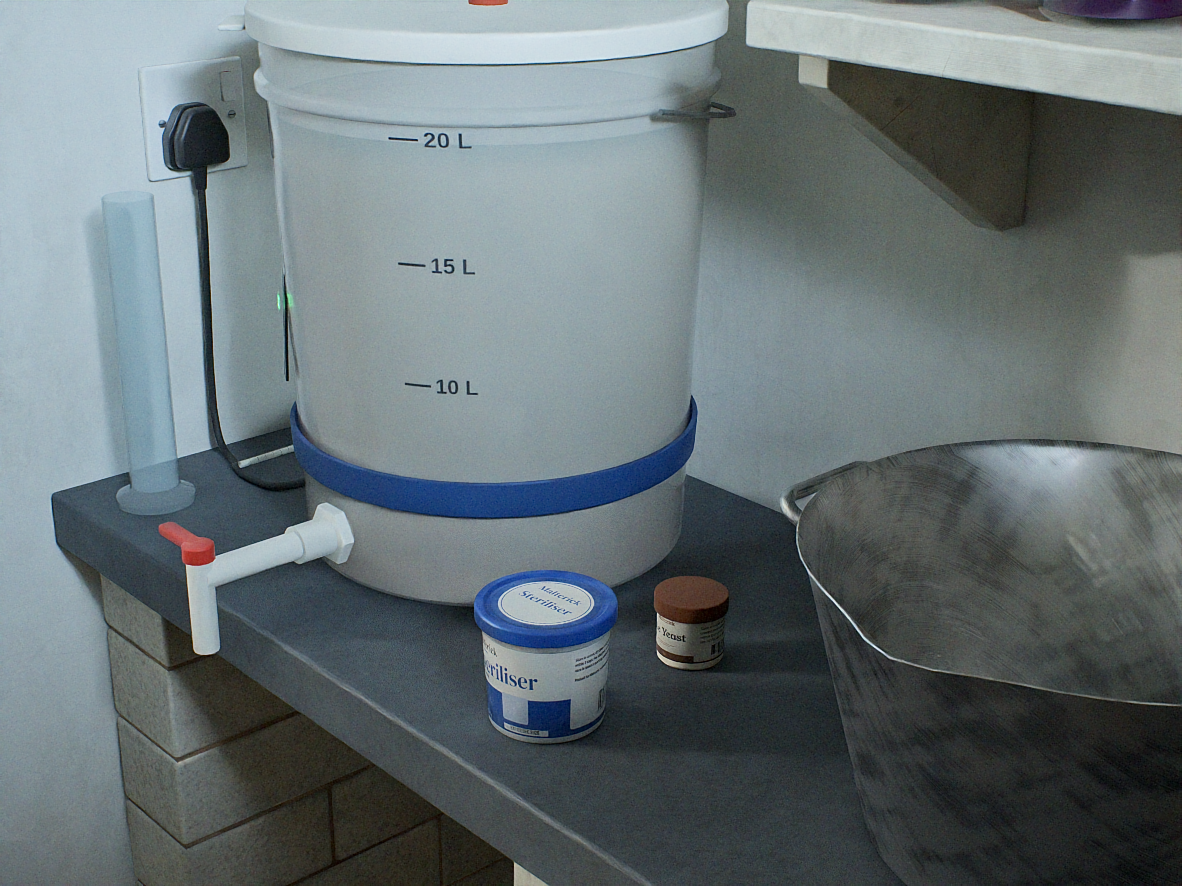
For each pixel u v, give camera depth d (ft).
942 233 3.685
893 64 2.719
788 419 4.167
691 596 3.485
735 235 4.148
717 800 3.062
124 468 4.481
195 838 4.545
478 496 3.595
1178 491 3.148
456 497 3.600
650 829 2.978
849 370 3.980
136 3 4.144
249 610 3.741
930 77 3.176
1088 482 3.208
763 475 4.280
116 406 4.415
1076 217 3.428
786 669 3.506
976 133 3.321
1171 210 3.268
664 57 4.181
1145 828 2.467
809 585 3.866
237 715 4.520
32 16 3.981
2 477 4.256
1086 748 2.397
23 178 4.076
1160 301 3.333
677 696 3.403
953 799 2.564
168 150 4.240
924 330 3.786
